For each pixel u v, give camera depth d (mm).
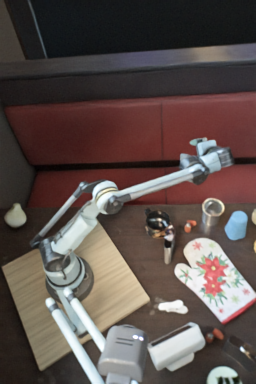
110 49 3222
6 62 1420
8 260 1190
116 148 1619
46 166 1842
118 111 1441
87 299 1053
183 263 1114
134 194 774
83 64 1347
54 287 987
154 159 1683
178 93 1390
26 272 1134
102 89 1391
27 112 1472
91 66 1331
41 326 1014
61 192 1730
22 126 1532
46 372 948
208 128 1492
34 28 3073
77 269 985
